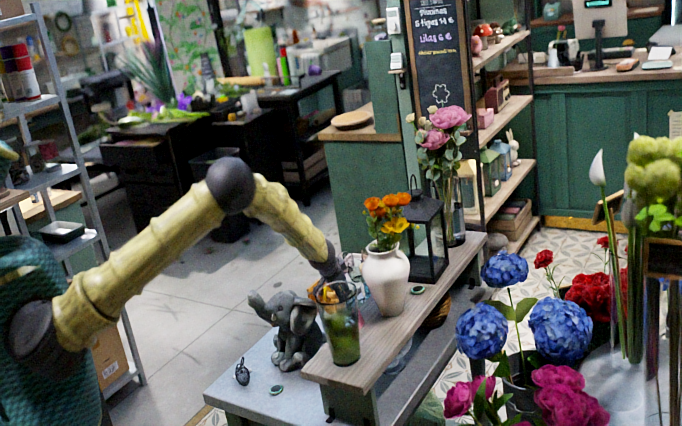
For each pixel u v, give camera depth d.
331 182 3.977
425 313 1.884
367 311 1.935
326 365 1.725
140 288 1.430
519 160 4.113
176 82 5.965
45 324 1.387
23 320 1.442
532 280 3.783
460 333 1.872
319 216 5.285
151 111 5.494
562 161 4.134
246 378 2.029
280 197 1.545
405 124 3.498
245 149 5.120
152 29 6.929
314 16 7.588
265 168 5.306
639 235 1.733
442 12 3.146
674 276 1.431
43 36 2.935
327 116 5.757
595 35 3.889
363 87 7.659
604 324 2.059
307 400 1.882
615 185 4.005
